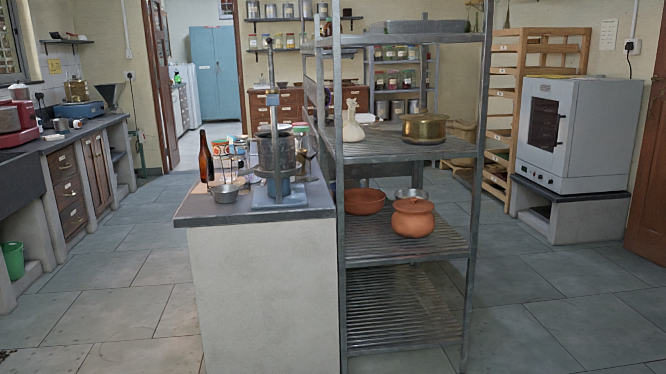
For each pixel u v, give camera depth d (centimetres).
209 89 883.8
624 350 199.4
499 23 473.6
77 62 470.7
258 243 157.3
